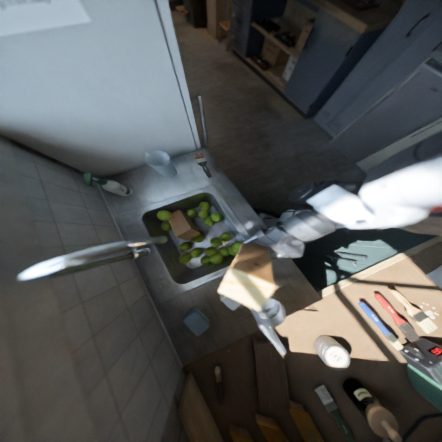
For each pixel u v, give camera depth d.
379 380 0.408
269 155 1.697
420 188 0.120
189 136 0.537
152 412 0.276
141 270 0.479
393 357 0.424
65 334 0.229
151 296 0.459
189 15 2.355
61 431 0.175
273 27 1.655
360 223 0.205
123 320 0.333
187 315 0.426
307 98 1.635
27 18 0.203
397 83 1.124
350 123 1.530
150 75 0.317
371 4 1.048
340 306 0.462
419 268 0.497
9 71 0.242
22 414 0.154
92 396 0.218
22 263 0.234
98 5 0.214
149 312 0.418
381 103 1.169
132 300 0.389
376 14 1.048
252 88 2.025
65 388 0.197
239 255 0.284
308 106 1.676
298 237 0.264
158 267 0.483
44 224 0.304
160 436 0.264
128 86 0.322
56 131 0.356
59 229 0.326
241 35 1.892
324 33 1.220
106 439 0.205
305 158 1.682
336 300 0.467
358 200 0.218
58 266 0.157
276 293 0.464
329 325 0.447
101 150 0.456
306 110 1.723
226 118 1.858
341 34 1.141
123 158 0.522
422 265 0.500
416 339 0.401
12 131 0.323
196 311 0.431
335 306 0.462
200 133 1.784
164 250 0.547
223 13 2.098
